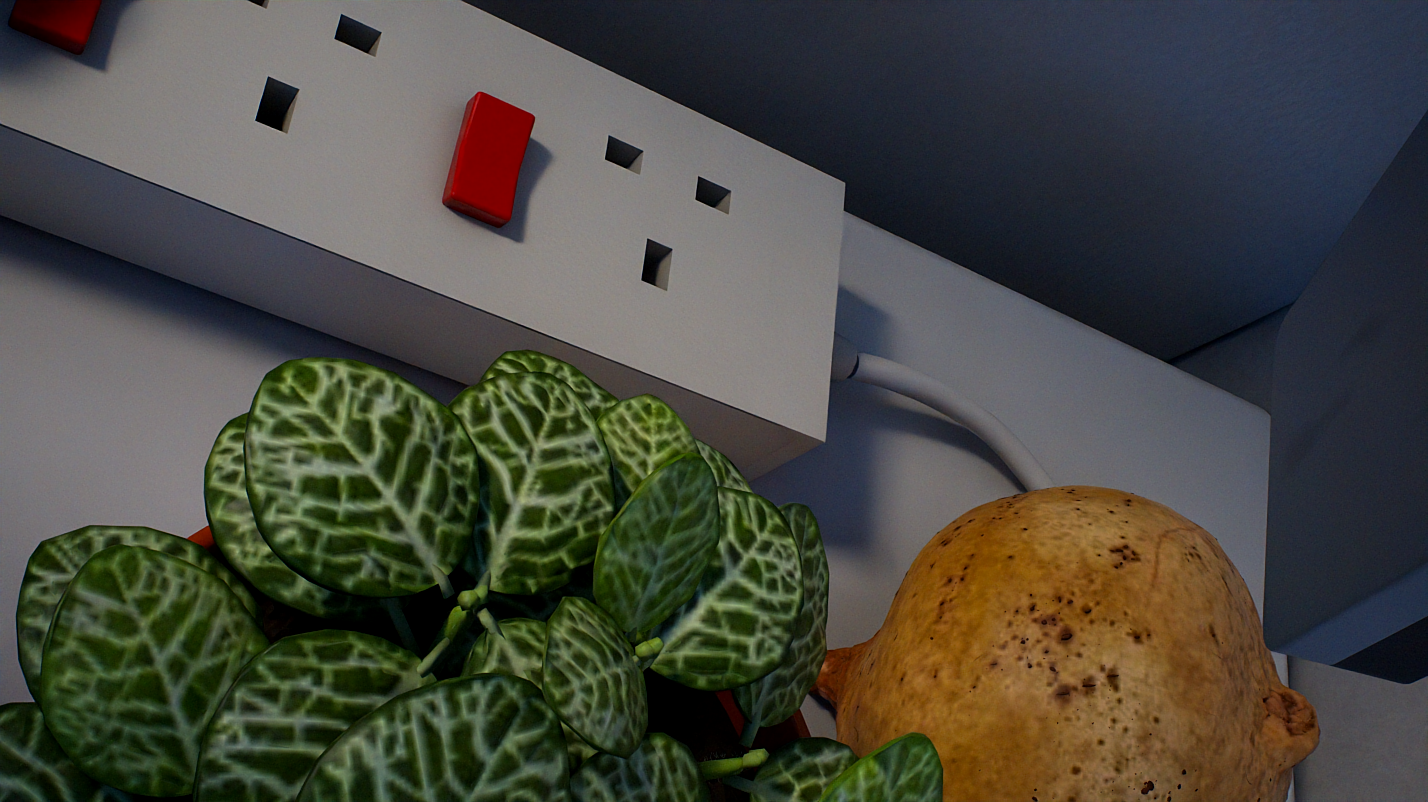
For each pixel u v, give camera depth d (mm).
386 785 166
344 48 304
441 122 310
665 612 200
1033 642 282
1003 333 428
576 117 329
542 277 311
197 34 288
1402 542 67
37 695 175
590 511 207
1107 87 449
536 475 204
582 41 456
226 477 197
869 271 408
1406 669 76
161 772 177
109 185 273
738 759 214
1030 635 282
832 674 342
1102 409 439
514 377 210
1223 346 565
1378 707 461
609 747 179
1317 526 76
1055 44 435
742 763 214
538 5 444
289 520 180
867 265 408
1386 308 75
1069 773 276
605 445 213
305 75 297
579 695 178
